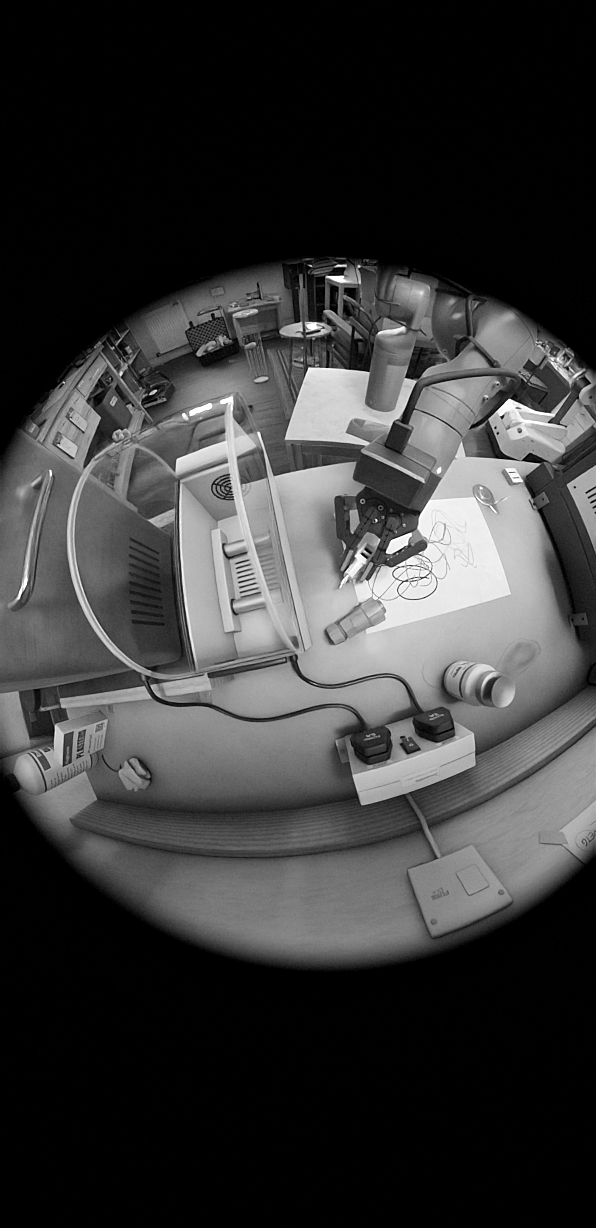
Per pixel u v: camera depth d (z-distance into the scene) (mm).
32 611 72
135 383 1303
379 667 327
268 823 266
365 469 115
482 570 344
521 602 340
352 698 322
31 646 69
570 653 330
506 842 142
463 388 120
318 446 469
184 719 314
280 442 1367
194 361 1557
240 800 300
